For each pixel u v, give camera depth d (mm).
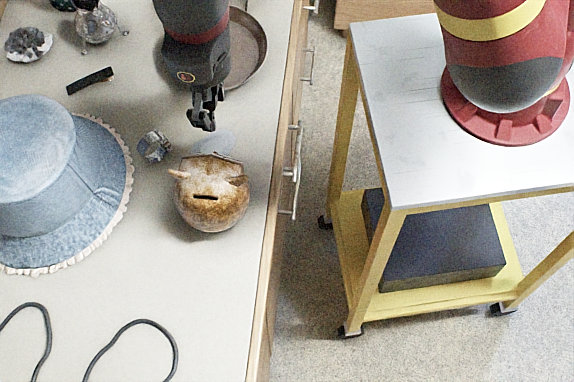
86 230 997
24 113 952
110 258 1013
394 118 1104
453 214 1674
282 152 1089
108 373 943
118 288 994
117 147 1069
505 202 2040
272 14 1203
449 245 1641
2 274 1002
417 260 1625
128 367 947
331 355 1849
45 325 971
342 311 1900
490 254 1632
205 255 1016
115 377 941
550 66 719
